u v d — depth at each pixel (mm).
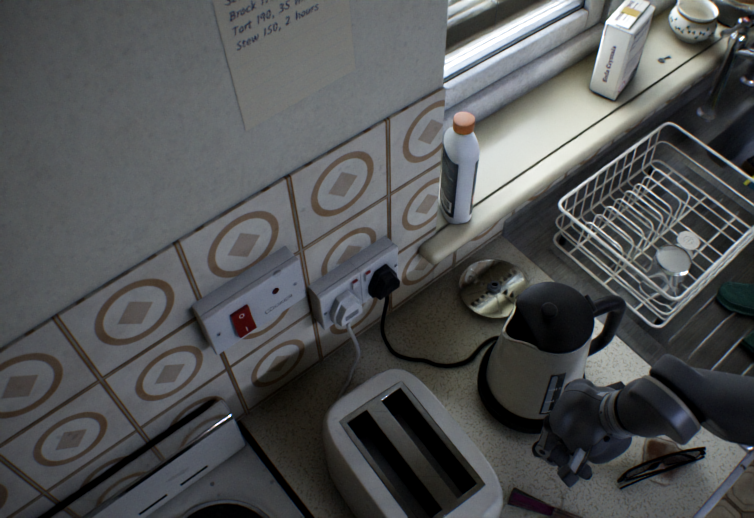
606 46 1280
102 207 670
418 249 1165
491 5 965
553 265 1317
